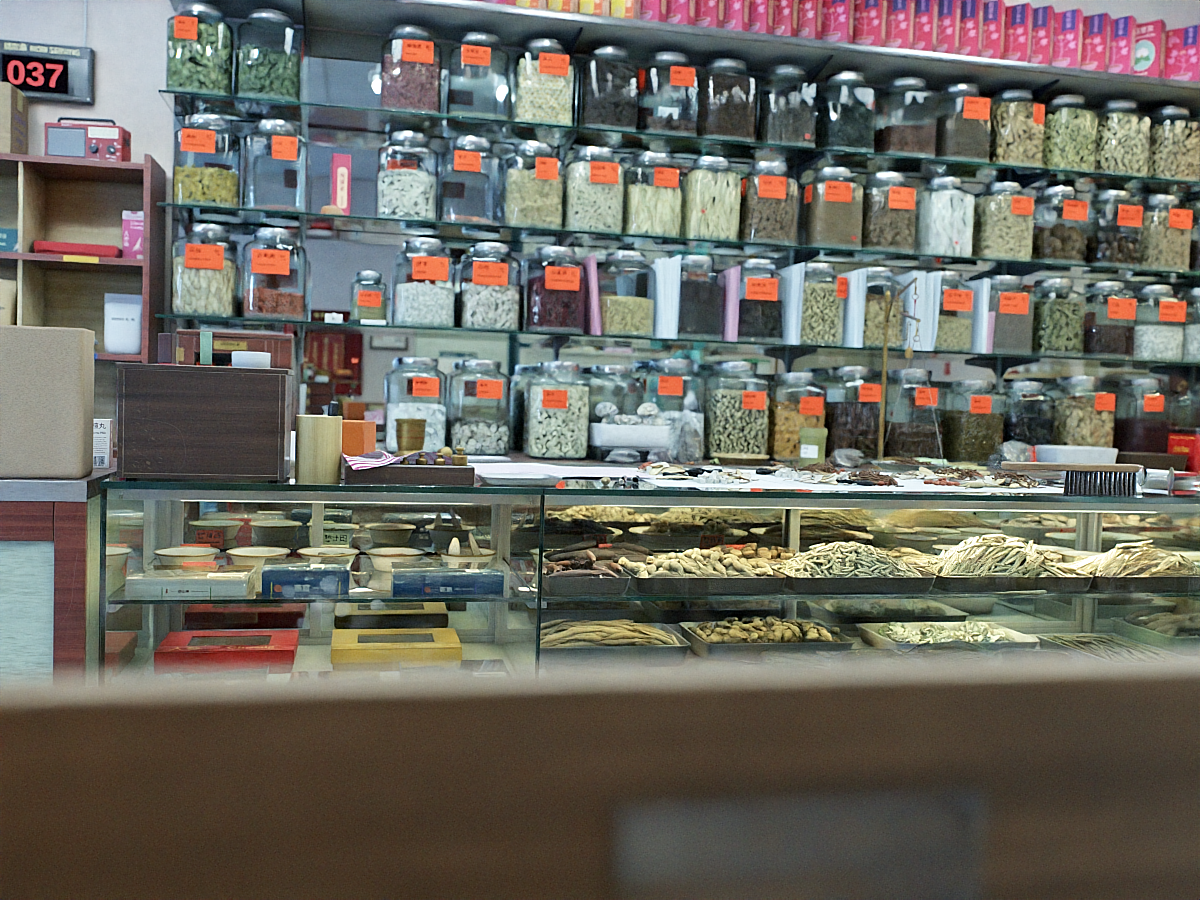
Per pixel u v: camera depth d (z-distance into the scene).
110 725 0.304
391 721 0.321
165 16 3.677
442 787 0.325
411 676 0.328
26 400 1.790
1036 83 4.144
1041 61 4.026
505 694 0.328
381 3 3.526
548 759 0.332
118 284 3.684
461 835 0.327
